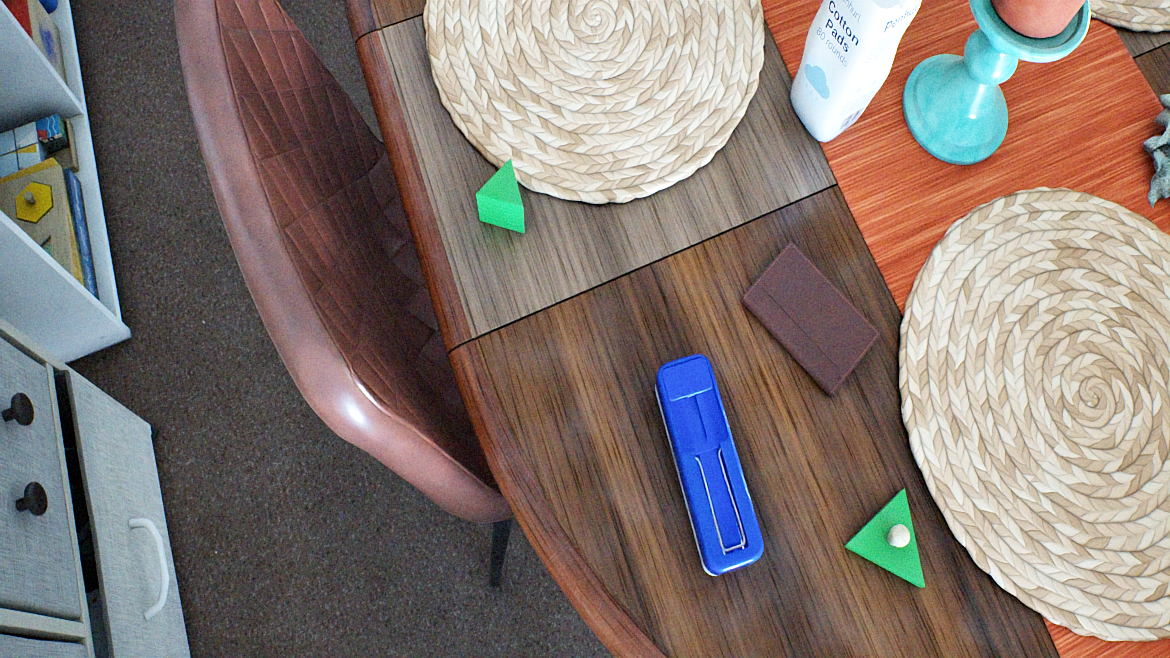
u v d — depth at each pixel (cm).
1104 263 78.6
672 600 68.0
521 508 70.0
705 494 67.7
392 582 140.1
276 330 57.5
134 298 153.8
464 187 79.0
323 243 72.4
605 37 84.3
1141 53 87.5
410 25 84.5
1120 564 69.7
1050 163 82.6
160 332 152.0
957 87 79.1
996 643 68.1
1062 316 76.7
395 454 63.1
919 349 75.0
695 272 77.3
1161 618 68.5
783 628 67.7
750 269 77.7
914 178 81.4
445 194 78.7
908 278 77.9
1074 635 68.4
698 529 67.1
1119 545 70.2
